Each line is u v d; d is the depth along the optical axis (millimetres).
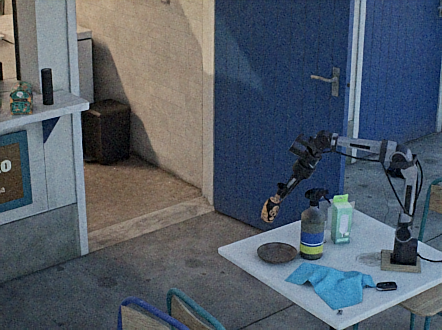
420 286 2909
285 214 4763
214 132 5073
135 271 4479
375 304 2800
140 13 5555
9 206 4217
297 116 4507
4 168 4134
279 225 4820
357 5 5494
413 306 3318
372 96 5872
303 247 3078
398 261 3038
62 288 4298
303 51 4358
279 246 3158
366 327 3992
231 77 4780
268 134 4693
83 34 5884
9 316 4036
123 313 2696
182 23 5222
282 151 4652
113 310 4115
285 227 3333
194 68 5233
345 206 3159
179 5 5203
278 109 4590
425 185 5568
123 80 5909
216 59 4827
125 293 4267
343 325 2697
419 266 3018
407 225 2966
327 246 3187
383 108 5992
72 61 4228
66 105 4014
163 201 5299
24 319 4016
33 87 4220
